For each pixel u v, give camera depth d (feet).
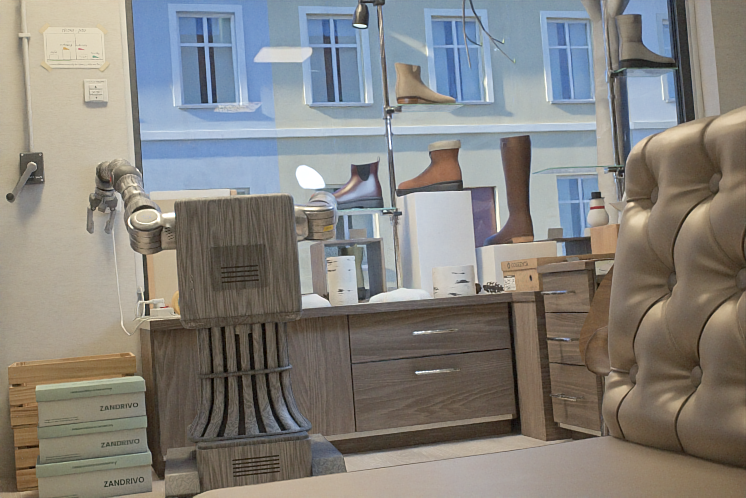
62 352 11.508
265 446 8.240
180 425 10.422
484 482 2.617
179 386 10.444
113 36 11.910
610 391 3.169
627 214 3.216
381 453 11.051
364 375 11.071
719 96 14.524
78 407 9.678
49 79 11.653
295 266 8.841
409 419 11.201
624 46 13.085
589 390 10.163
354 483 2.740
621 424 3.051
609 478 2.548
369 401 11.070
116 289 11.737
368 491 2.621
